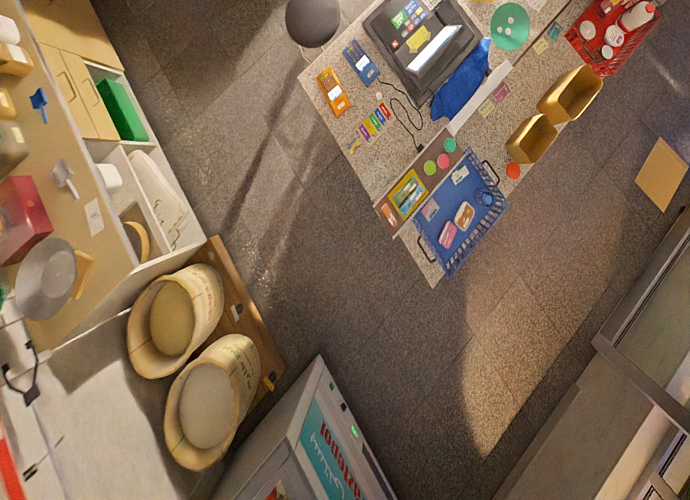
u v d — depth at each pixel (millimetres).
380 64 1914
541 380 2338
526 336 2394
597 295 2451
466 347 2379
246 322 2307
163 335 2067
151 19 2906
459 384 2331
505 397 2315
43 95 1895
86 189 1813
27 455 1414
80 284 1688
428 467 2230
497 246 2521
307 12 2273
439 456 2243
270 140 2686
